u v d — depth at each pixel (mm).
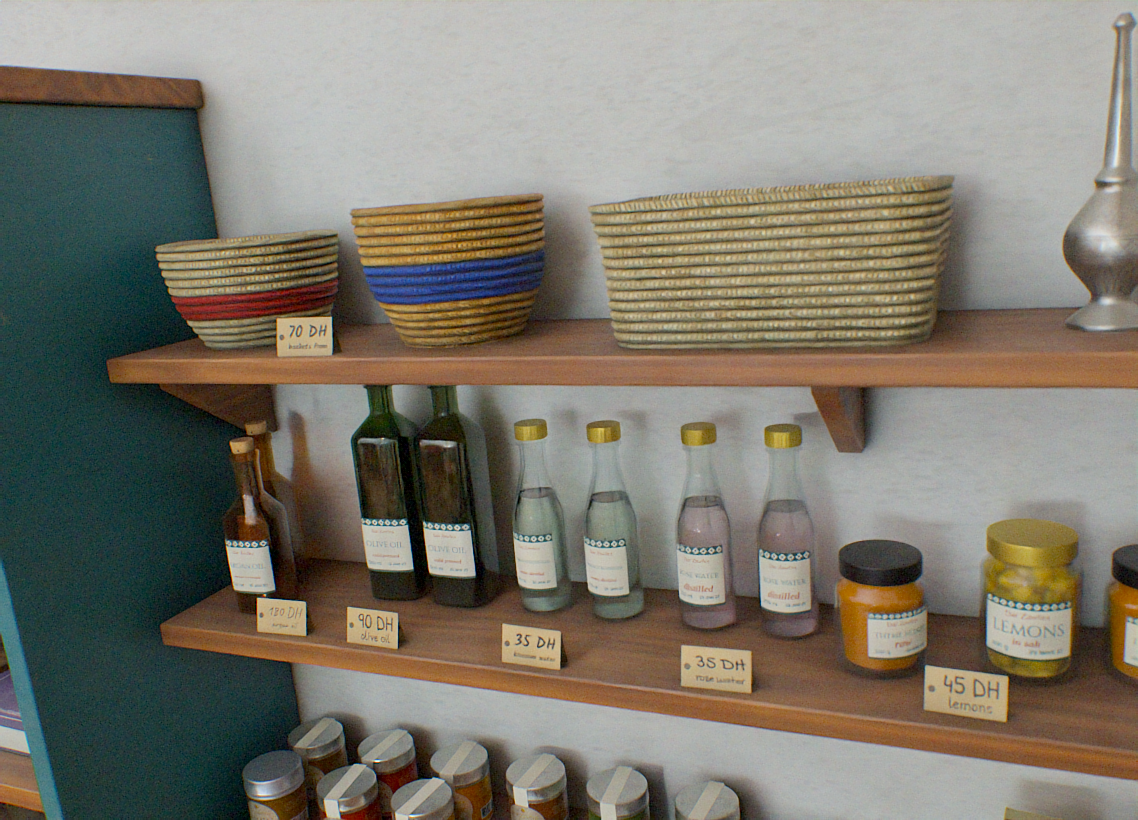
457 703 1174
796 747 1016
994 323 766
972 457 874
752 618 940
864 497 921
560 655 886
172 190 1064
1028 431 851
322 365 872
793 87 852
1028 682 789
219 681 1145
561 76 928
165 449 1064
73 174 952
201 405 1070
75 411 960
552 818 1071
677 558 920
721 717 809
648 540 1019
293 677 1267
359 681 1225
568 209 960
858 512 927
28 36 1162
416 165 1011
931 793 972
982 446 869
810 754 1011
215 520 1133
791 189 843
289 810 1123
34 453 921
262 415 1144
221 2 1049
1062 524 798
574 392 1008
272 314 945
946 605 918
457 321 854
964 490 884
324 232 1016
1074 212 795
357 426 1125
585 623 959
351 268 1073
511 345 853
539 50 930
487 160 979
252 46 1049
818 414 917
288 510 1113
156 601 1057
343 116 1028
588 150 937
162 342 1057
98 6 1112
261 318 942
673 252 743
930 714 756
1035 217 807
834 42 830
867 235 688
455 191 1001
